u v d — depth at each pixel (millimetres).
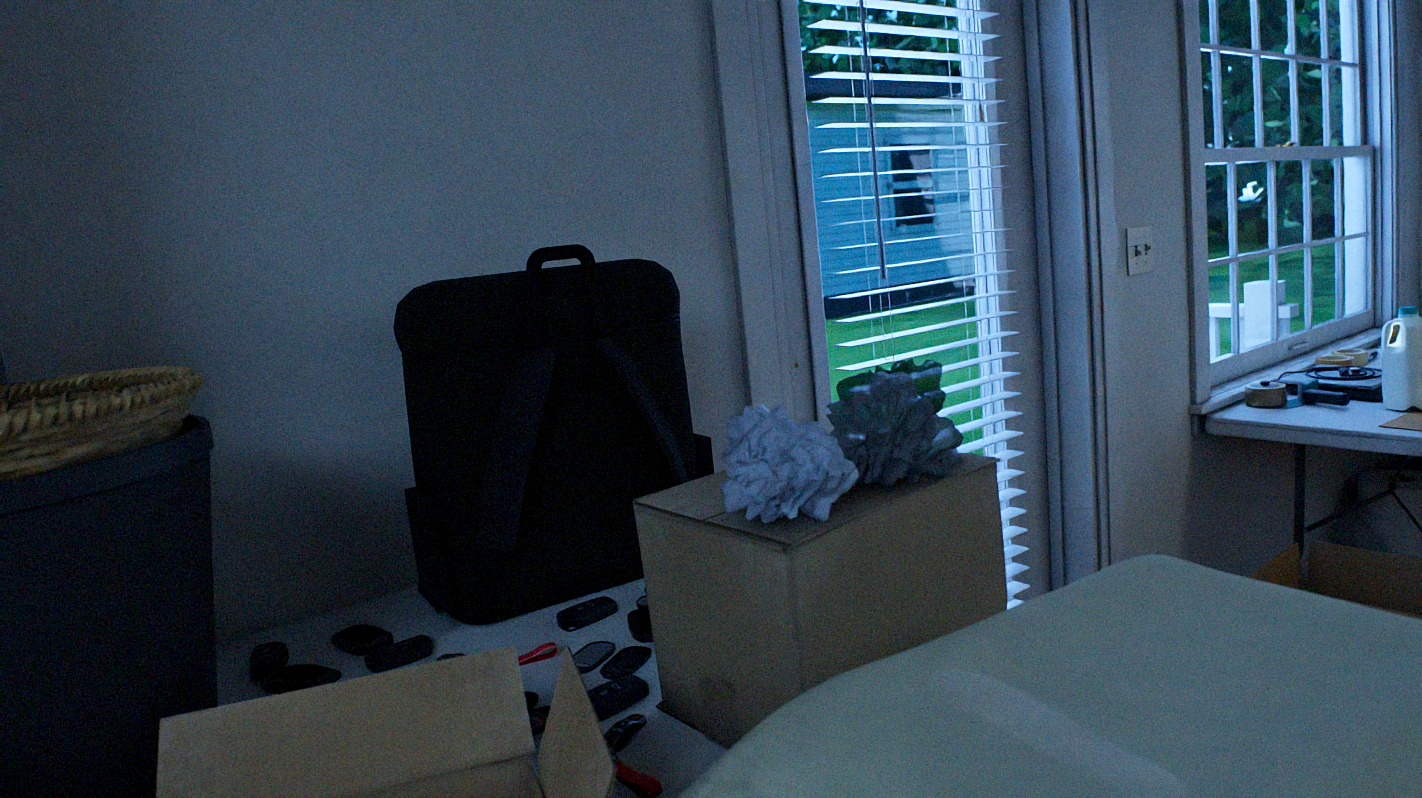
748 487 678
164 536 636
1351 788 371
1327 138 3062
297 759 616
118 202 987
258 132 1066
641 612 1038
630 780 701
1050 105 2056
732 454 693
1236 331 2659
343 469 1152
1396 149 3177
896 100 1773
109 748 610
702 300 1456
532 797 636
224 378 1064
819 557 667
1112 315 2113
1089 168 2033
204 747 613
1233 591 586
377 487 1179
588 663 924
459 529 1024
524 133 1263
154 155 1004
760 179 1485
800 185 1697
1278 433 2230
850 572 686
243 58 1050
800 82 1680
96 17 960
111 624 603
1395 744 395
